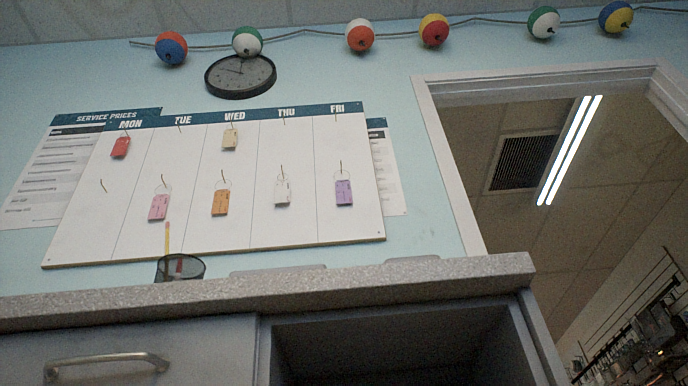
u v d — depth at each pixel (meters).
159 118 1.663
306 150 1.516
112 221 1.327
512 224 3.529
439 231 1.288
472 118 2.680
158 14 2.057
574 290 4.461
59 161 1.542
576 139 2.779
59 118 1.710
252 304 0.677
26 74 1.937
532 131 2.799
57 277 1.222
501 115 2.679
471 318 0.732
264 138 1.566
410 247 1.253
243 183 1.418
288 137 1.565
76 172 1.502
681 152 3.058
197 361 0.637
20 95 1.829
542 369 0.634
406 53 1.958
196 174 1.453
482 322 0.747
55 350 0.654
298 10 2.099
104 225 1.318
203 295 0.664
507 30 2.069
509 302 0.706
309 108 1.676
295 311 0.704
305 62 1.934
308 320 0.696
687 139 1.692
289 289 0.667
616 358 3.724
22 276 1.228
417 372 0.926
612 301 4.268
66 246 1.269
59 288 1.198
